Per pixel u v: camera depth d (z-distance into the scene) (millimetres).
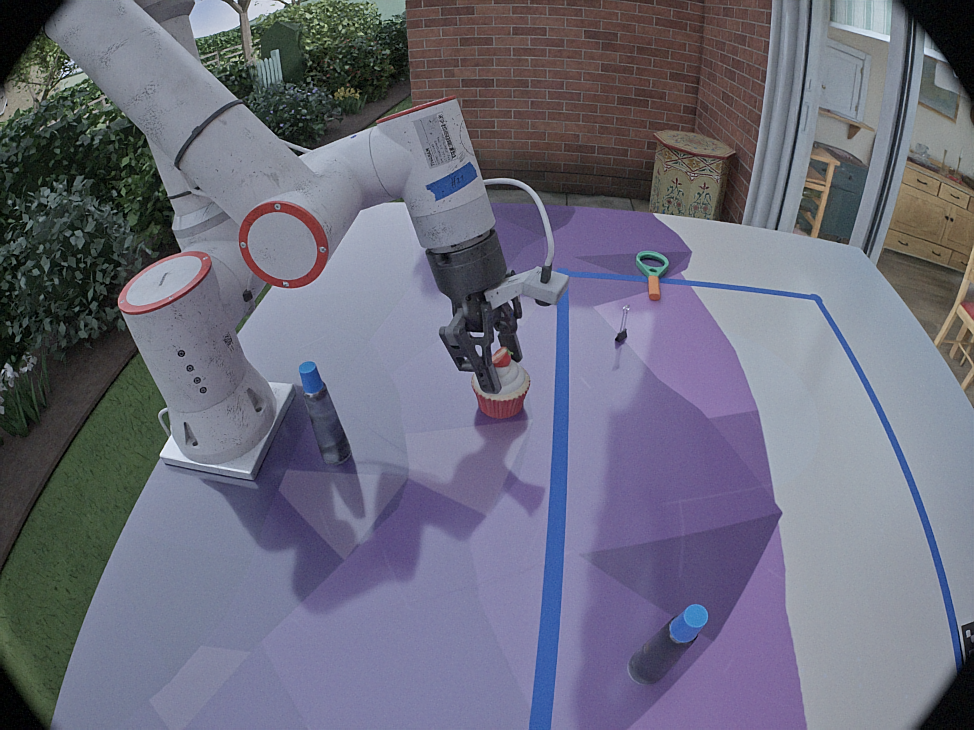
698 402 614
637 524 490
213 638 392
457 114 422
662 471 538
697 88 2679
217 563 457
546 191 3393
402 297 804
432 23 2644
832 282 844
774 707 321
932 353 675
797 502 488
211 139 318
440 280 503
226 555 465
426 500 523
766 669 352
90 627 373
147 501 510
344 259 909
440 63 2839
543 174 3305
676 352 688
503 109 3020
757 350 688
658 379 648
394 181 442
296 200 352
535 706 357
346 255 921
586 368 668
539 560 466
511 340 594
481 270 488
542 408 617
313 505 517
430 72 2889
